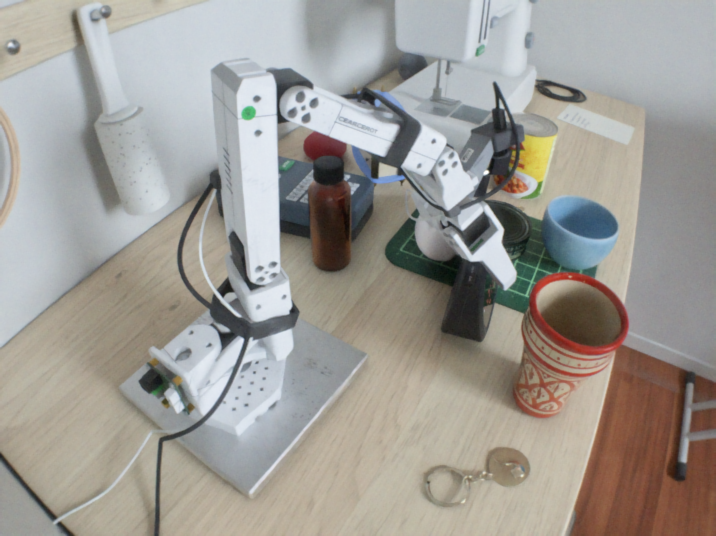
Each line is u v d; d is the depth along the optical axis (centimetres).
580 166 72.6
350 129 29.1
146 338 46.0
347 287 51.7
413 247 56.3
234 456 35.6
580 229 55.3
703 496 100.8
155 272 53.2
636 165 74.2
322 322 48.0
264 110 25.4
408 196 64.8
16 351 43.8
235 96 24.2
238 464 35.1
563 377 33.7
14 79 36.4
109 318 47.8
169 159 58.7
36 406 39.1
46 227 45.8
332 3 75.6
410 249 56.0
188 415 37.9
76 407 39.5
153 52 49.7
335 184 46.3
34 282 46.5
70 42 38.7
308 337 44.7
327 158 46.8
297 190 57.0
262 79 24.7
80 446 36.6
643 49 91.5
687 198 105.4
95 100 45.6
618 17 90.4
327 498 34.6
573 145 78.2
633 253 123.2
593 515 101.1
